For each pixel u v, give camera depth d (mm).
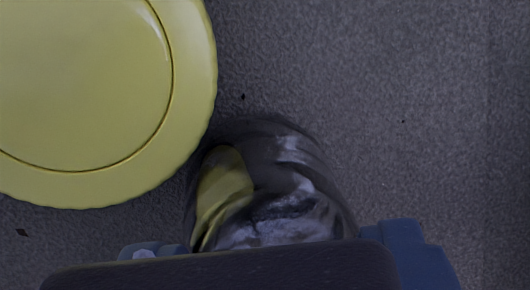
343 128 213
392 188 224
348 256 65
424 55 208
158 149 179
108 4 163
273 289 62
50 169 179
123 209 214
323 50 202
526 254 245
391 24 203
